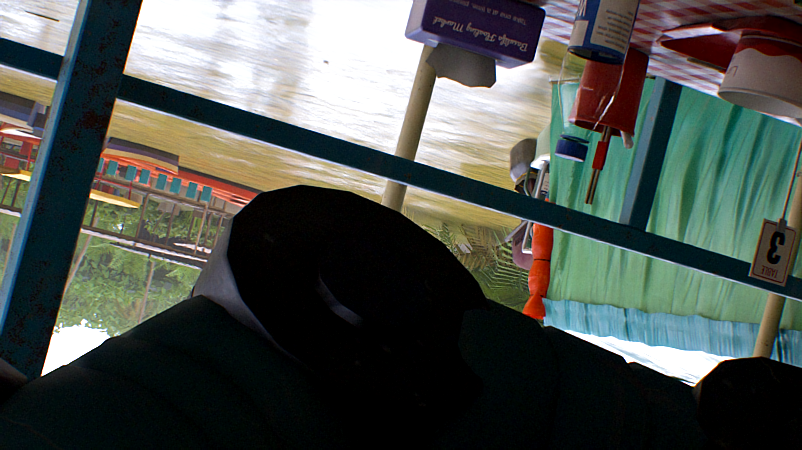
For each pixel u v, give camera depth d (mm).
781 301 7536
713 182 8294
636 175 2886
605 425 74
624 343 9157
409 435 70
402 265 75
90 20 2350
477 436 71
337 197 77
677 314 8457
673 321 8441
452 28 2045
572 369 76
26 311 2345
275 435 66
